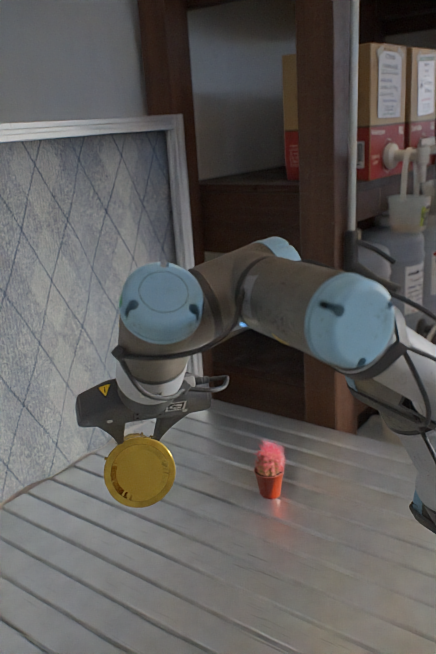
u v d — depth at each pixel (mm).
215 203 1714
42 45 1411
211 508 1150
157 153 1432
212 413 1525
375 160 1514
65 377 1301
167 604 927
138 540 1075
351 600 910
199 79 1828
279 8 2083
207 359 1858
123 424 670
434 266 1994
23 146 1150
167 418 682
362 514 1103
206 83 1854
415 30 2388
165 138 1444
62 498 1214
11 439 1220
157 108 1629
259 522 1101
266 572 978
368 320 428
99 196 1313
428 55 1665
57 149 1205
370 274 1433
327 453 1310
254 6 1979
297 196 1553
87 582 985
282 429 1430
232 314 516
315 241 1454
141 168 1395
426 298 2021
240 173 1980
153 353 499
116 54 1578
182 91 1622
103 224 1332
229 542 1054
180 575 985
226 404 1569
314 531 1068
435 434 665
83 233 1290
